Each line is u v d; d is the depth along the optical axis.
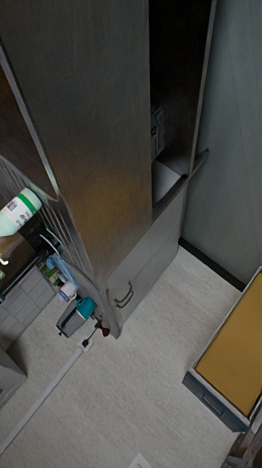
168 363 2.365
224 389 1.951
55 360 2.431
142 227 1.553
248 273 2.412
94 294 1.729
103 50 0.772
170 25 1.219
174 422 2.212
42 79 0.680
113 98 0.889
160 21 1.238
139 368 2.365
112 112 0.917
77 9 0.661
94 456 2.167
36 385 2.371
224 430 2.173
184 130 1.536
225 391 1.946
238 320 2.107
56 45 0.665
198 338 2.421
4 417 2.302
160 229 1.999
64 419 2.268
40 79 0.676
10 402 2.338
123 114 0.962
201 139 1.816
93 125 0.881
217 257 2.571
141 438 2.188
